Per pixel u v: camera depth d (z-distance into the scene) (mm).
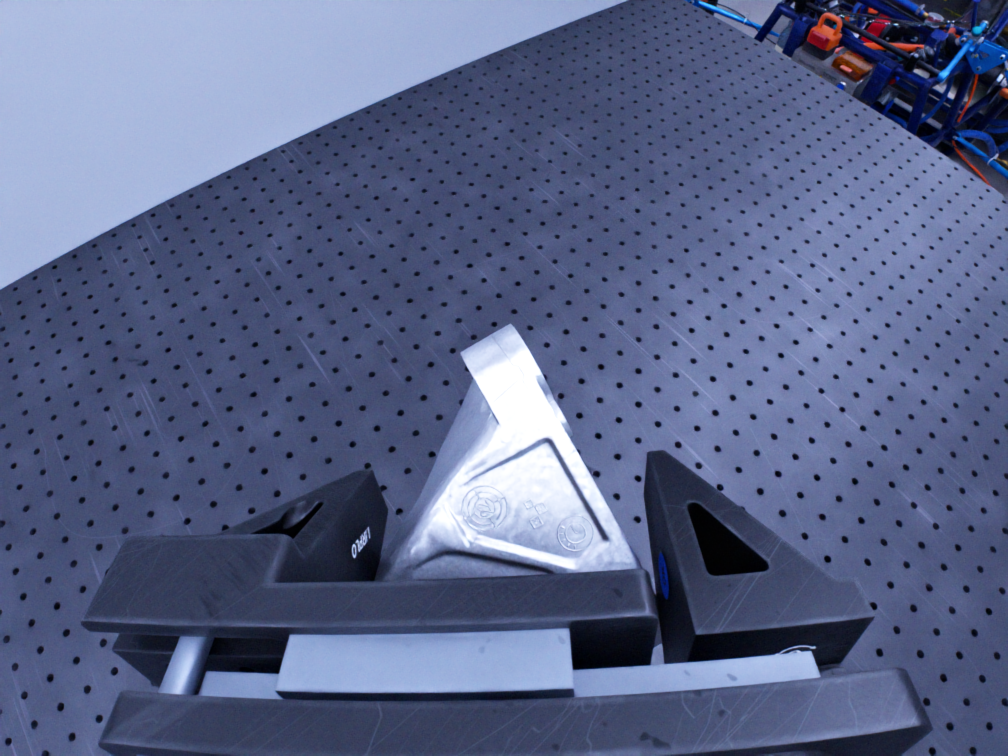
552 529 118
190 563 84
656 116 716
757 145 689
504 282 571
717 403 501
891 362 524
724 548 112
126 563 85
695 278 575
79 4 442
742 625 91
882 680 60
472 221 615
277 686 70
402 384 510
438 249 594
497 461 118
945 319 552
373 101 725
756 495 457
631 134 696
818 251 597
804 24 1218
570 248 595
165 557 85
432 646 73
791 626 90
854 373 517
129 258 589
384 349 529
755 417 496
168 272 578
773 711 59
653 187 645
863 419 492
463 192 639
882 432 486
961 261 594
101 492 453
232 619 76
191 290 566
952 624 399
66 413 491
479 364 119
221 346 530
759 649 96
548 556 118
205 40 538
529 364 118
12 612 398
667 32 829
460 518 118
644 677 71
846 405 500
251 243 599
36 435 479
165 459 470
